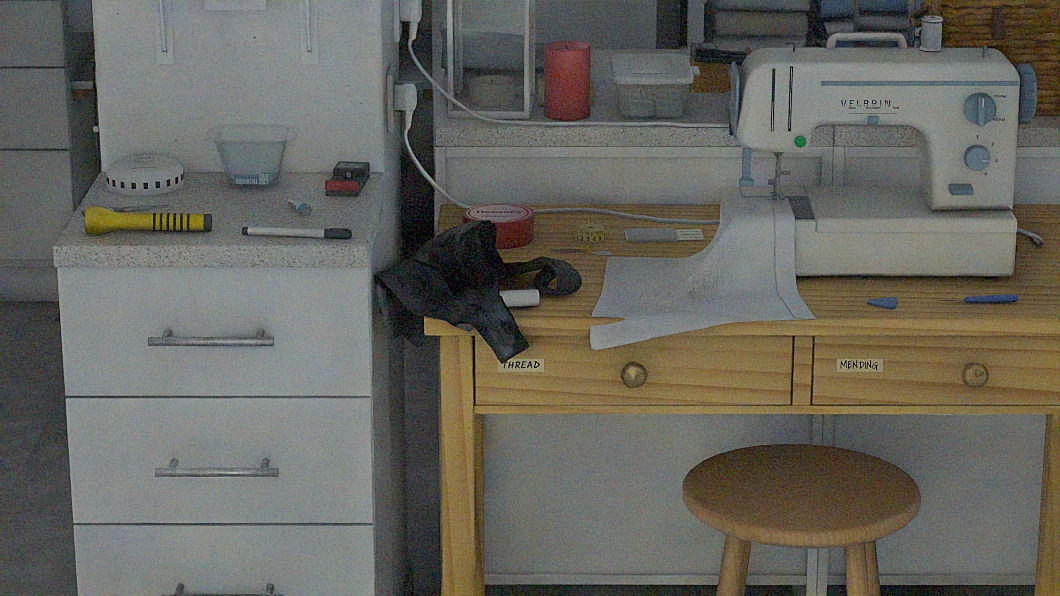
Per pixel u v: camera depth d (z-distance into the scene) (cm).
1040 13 374.3
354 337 320.9
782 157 375.7
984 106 326.8
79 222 325.6
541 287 329.3
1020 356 322.7
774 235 331.0
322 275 318.3
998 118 330.1
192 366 322.2
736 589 340.5
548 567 396.9
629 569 396.9
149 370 322.4
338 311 319.8
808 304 324.7
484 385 324.2
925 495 392.8
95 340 321.2
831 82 328.5
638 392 324.4
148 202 334.6
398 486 384.0
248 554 330.5
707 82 400.0
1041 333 319.6
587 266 340.6
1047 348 322.3
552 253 346.4
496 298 318.9
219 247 315.7
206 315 320.1
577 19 539.8
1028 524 394.3
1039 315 320.3
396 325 327.6
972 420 388.8
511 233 347.9
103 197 337.0
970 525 394.3
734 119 331.9
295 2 342.5
